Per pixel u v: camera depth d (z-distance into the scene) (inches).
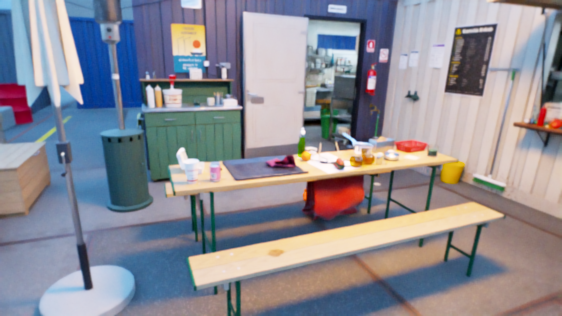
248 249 72.76
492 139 157.40
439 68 182.78
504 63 148.82
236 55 180.12
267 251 72.16
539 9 133.68
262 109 189.19
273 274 94.30
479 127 163.78
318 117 313.48
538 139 138.56
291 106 197.08
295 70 191.49
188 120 158.39
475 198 151.73
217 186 76.64
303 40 188.62
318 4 188.87
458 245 111.61
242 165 92.07
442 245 111.41
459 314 80.53
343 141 196.46
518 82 144.35
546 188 137.87
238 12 174.52
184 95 174.49
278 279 92.18
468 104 168.26
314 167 91.99
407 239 79.37
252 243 110.14
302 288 88.72
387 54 214.41
